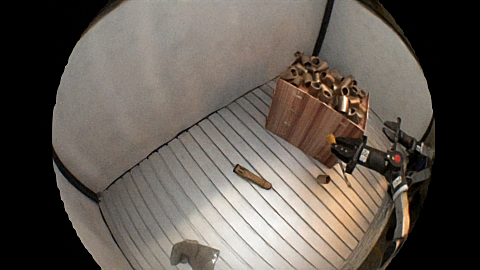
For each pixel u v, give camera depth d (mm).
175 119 672
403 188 267
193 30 444
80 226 243
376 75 766
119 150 535
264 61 788
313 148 687
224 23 488
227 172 674
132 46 339
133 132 546
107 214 519
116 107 427
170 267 463
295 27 726
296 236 562
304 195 644
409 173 518
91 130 386
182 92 596
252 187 664
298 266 498
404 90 613
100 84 331
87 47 208
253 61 744
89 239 251
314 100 532
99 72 305
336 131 558
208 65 593
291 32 741
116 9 202
